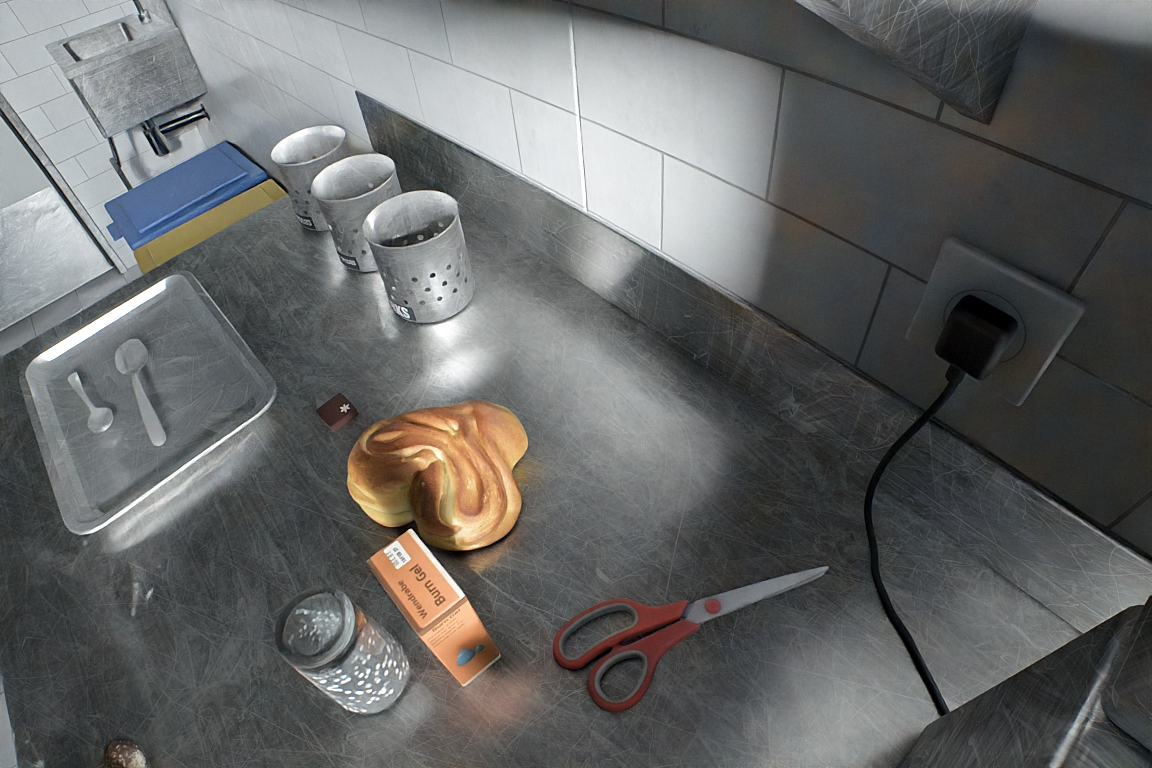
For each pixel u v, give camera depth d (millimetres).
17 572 518
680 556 487
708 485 525
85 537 537
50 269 2233
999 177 303
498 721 418
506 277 719
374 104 849
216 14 1235
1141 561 345
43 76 1867
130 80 1585
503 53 572
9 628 482
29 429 634
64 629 479
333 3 780
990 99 267
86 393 660
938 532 476
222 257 806
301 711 429
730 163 446
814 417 523
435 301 658
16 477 591
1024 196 298
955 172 321
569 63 513
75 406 648
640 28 433
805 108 372
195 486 566
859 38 177
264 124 1426
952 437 417
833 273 431
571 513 520
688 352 615
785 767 381
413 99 766
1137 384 301
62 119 1967
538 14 504
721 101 419
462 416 535
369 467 508
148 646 466
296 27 927
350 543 517
